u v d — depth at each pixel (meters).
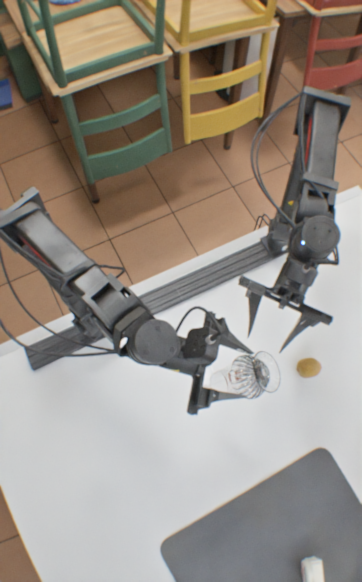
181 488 0.944
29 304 1.869
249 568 0.879
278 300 0.742
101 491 0.940
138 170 2.141
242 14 1.470
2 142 2.207
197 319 1.092
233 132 2.089
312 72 1.789
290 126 2.258
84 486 0.944
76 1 1.524
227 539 0.902
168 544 0.898
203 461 0.966
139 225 2.022
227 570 0.878
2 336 1.814
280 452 0.974
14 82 2.383
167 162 2.160
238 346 0.712
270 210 2.059
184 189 2.100
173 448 0.976
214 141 2.214
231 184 2.115
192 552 0.892
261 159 2.172
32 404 1.010
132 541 0.903
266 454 0.972
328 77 1.826
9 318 1.844
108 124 1.490
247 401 1.016
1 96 2.335
